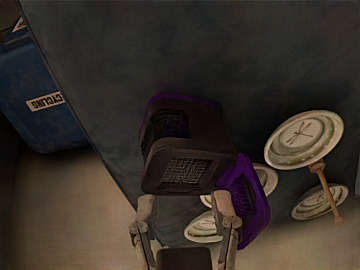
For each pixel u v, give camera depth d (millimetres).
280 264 555
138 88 322
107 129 350
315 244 568
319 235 580
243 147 403
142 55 300
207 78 328
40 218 703
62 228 679
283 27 304
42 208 723
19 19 762
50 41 276
